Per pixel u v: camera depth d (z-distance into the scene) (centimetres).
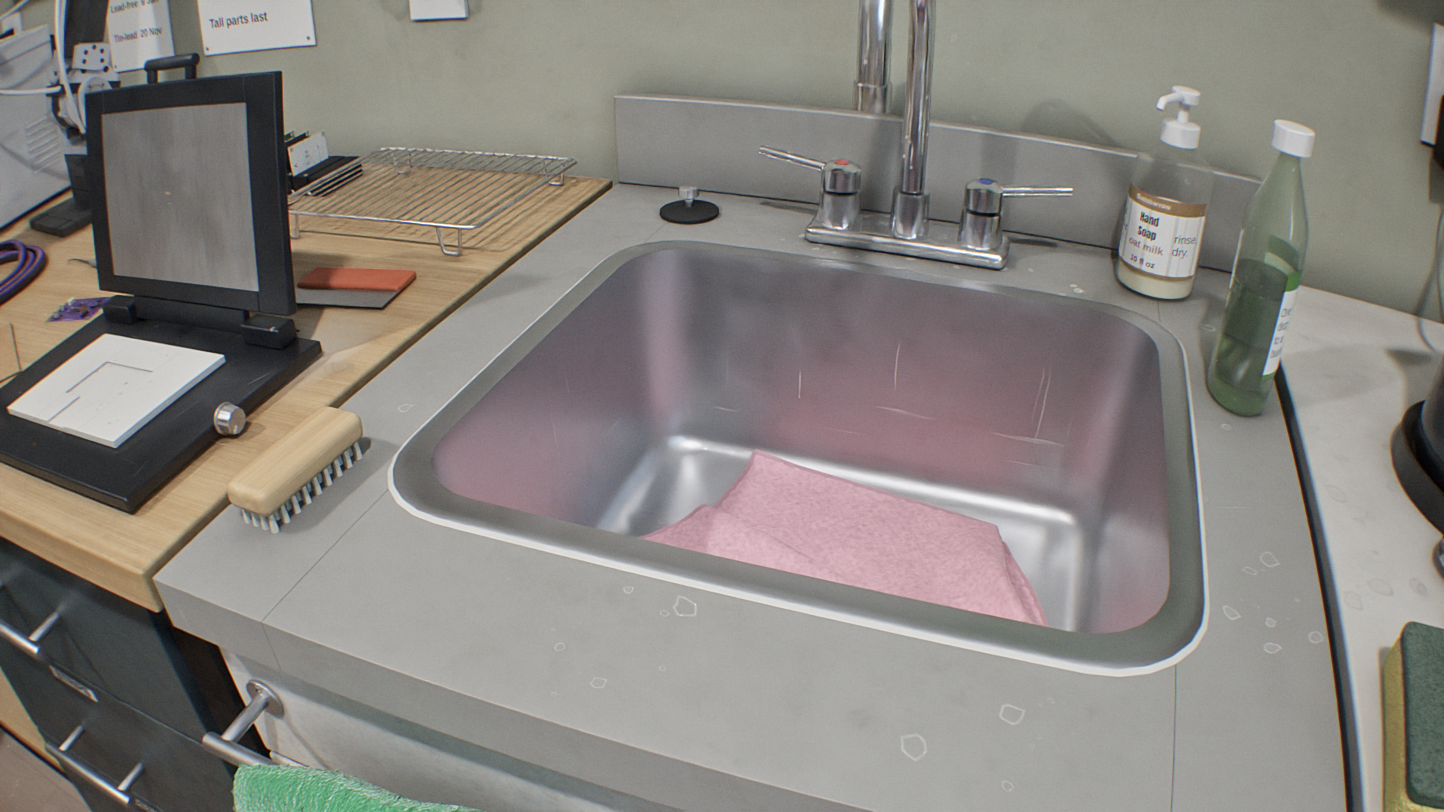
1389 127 67.3
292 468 51.2
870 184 86.3
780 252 79.6
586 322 73.6
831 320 79.2
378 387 63.7
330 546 50.3
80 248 91.4
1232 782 36.5
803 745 39.6
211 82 59.0
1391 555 47.5
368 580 48.1
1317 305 73.9
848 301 77.9
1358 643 42.2
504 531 50.9
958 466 81.7
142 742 71.1
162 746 69.3
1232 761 37.4
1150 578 51.0
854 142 84.6
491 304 73.4
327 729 53.7
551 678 42.8
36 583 63.0
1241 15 68.1
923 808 36.8
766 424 86.2
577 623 45.6
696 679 42.7
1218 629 43.9
